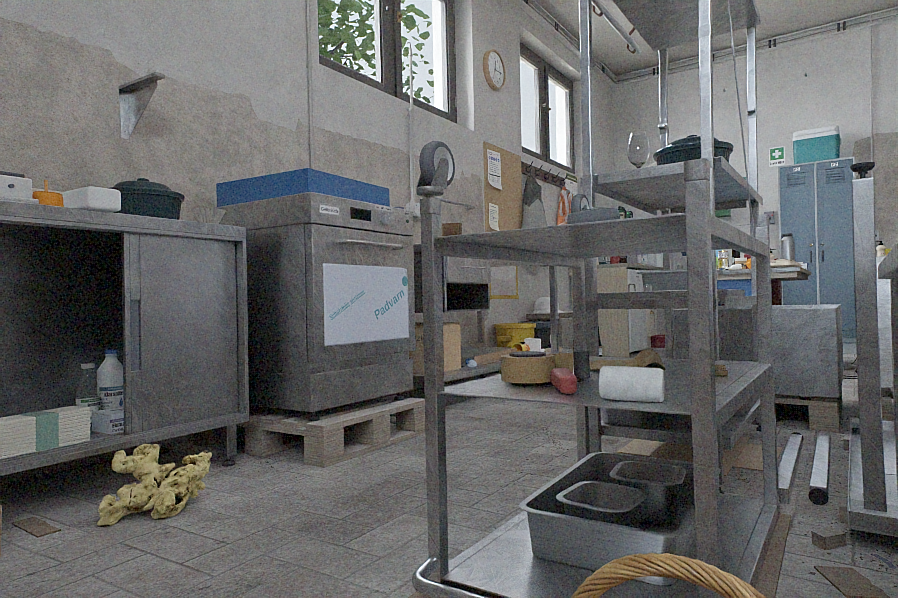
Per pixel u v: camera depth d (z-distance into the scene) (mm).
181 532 1531
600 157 6904
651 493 1385
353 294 2294
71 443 1795
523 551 1262
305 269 2149
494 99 4842
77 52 2230
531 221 5039
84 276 2193
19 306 2027
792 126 6290
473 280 3140
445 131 4236
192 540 1477
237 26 2808
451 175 1219
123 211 1933
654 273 2353
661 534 1086
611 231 1103
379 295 2421
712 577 522
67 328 2143
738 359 2636
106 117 2304
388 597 1164
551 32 5775
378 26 3897
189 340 2030
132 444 1829
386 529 1506
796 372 2519
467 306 3375
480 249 1307
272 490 1847
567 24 5919
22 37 2089
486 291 3307
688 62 6815
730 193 2345
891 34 5859
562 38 5913
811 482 1697
